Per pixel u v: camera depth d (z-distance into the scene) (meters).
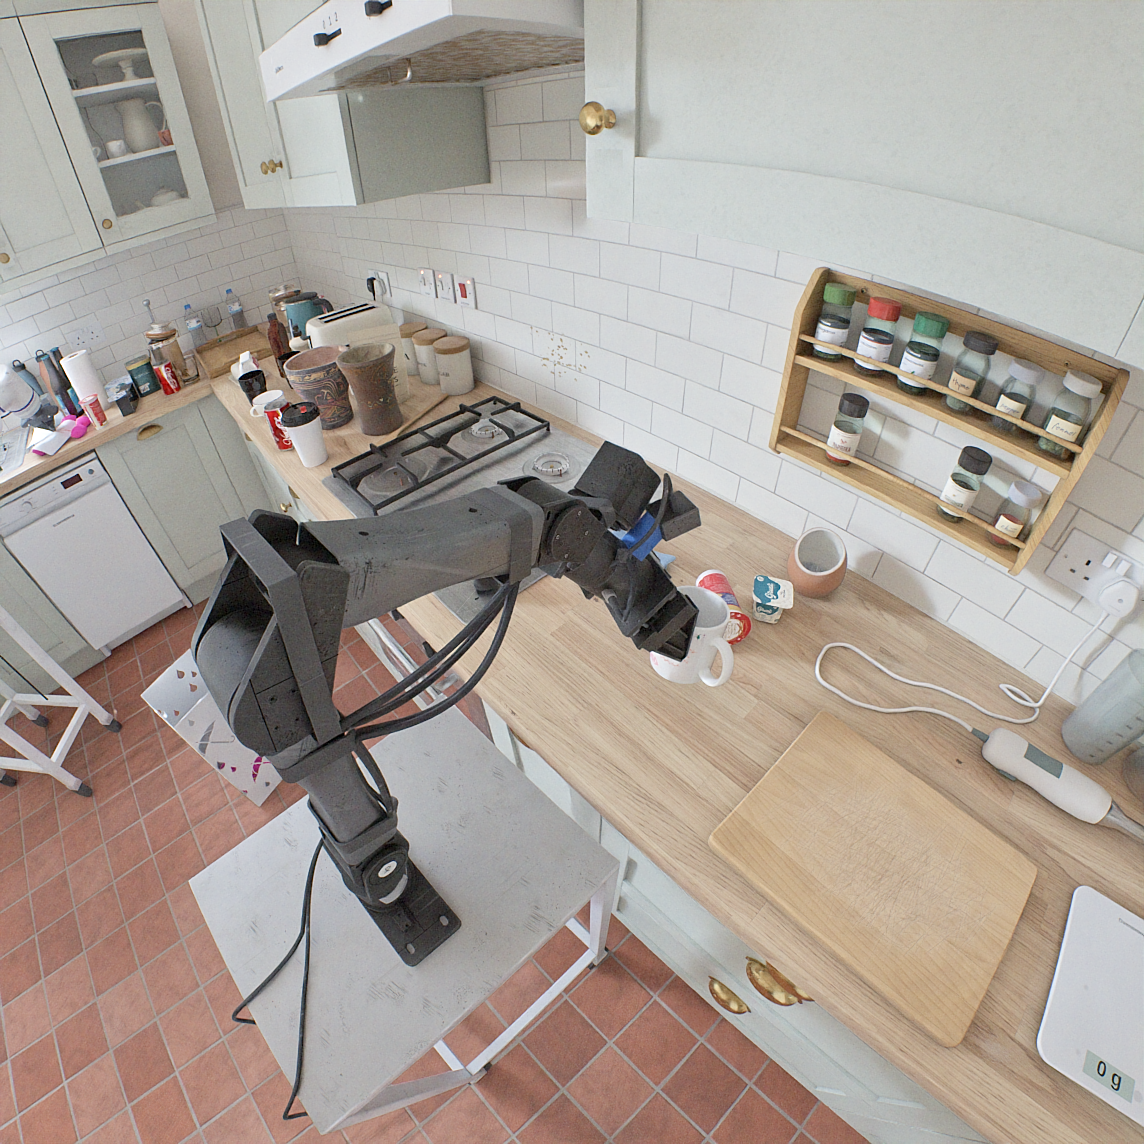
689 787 0.628
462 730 0.694
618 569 0.522
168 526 1.830
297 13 0.710
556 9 0.404
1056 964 0.421
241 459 1.927
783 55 0.323
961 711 0.675
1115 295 0.252
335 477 1.136
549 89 0.806
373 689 1.815
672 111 0.416
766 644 0.785
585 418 1.244
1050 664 0.675
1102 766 0.583
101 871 1.271
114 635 1.829
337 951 0.485
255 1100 0.902
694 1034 1.046
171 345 1.693
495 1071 0.995
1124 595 0.528
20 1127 0.762
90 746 1.589
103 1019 0.978
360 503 1.061
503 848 0.578
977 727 0.654
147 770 1.541
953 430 0.650
